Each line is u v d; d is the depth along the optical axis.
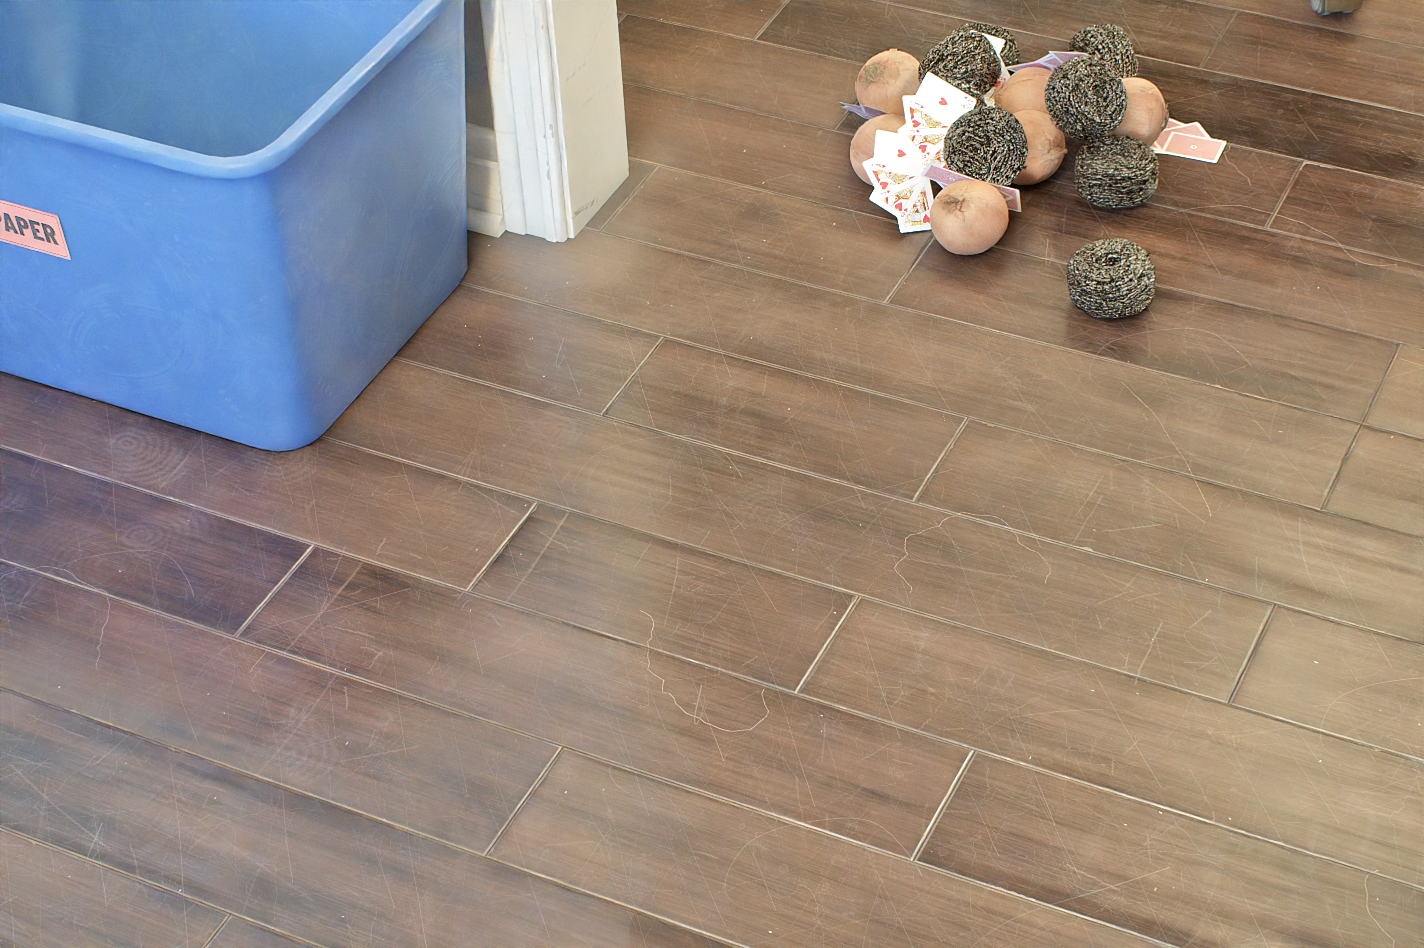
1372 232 2.656
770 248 2.680
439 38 2.452
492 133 2.663
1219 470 2.398
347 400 2.507
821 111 2.862
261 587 2.338
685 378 2.530
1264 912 2.017
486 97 2.643
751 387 2.516
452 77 2.499
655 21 3.014
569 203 2.680
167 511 2.419
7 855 2.116
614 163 2.748
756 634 2.266
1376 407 2.454
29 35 2.750
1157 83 2.874
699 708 2.204
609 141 2.724
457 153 2.557
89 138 2.266
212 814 2.139
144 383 2.485
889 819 2.104
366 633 2.288
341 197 2.376
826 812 2.112
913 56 2.936
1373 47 2.909
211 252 2.313
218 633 2.297
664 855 2.086
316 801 2.145
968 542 2.341
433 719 2.208
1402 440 2.418
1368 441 2.419
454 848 2.101
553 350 2.571
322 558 2.363
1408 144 2.768
